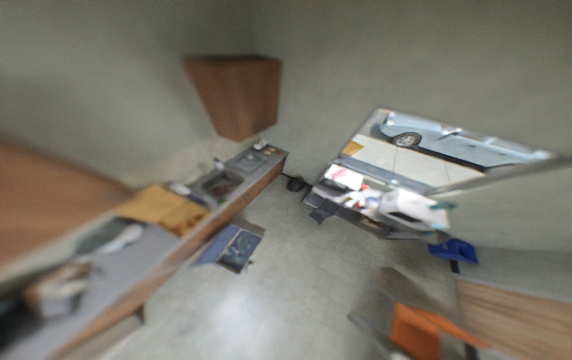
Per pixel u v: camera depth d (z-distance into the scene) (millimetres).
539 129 788
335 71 1006
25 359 689
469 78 754
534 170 983
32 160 454
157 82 786
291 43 989
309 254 1902
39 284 834
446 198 1474
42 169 482
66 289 799
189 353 1235
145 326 1310
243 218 2141
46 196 530
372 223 2078
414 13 670
